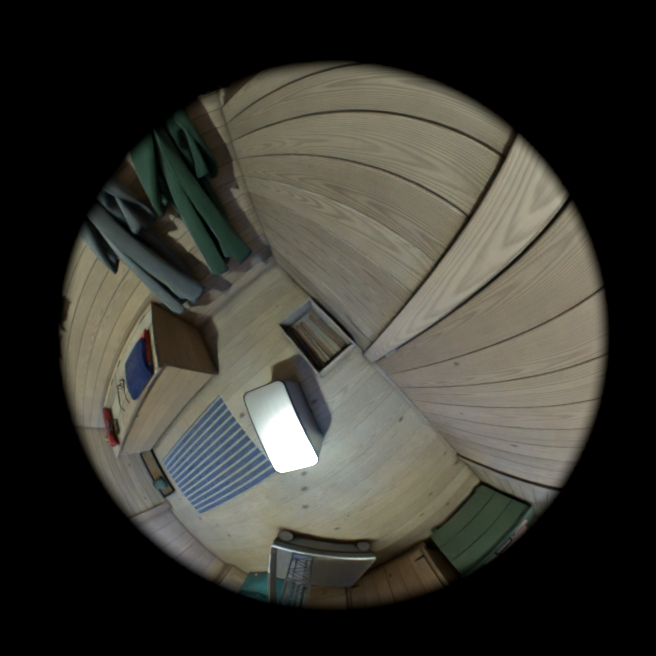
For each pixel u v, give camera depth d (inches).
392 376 28.37
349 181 7.54
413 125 2.08
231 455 24.85
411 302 11.30
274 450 17.68
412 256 8.93
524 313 4.22
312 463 17.23
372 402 29.65
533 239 2.06
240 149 9.47
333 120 3.51
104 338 8.86
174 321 24.00
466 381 11.50
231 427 27.09
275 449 17.74
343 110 2.62
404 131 2.64
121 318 12.30
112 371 12.26
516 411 6.59
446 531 12.08
